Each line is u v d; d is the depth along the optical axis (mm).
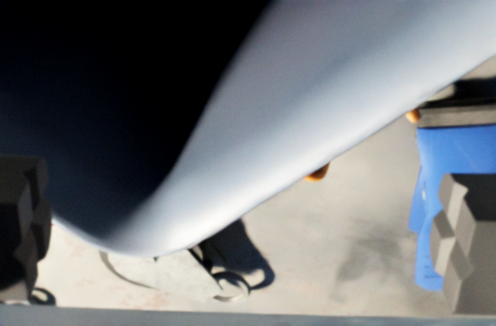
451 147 367
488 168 368
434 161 370
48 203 118
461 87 388
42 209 116
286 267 501
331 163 432
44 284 535
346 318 68
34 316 66
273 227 474
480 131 366
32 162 109
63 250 506
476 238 103
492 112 363
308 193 451
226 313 68
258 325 66
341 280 506
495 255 104
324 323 67
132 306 545
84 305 549
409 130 411
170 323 66
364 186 443
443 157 369
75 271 522
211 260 498
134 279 480
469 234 103
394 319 69
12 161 109
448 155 368
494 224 102
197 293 485
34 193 110
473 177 113
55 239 499
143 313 67
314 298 522
